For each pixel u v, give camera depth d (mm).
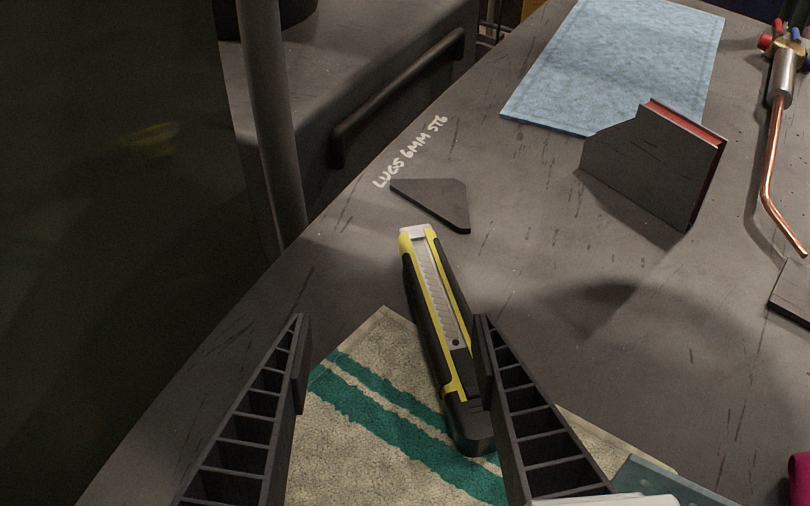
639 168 495
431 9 790
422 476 337
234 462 136
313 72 655
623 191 520
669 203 494
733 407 402
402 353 386
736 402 405
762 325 452
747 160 589
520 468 140
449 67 879
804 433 397
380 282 425
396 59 725
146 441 324
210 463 130
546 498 133
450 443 352
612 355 415
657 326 437
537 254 463
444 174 507
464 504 331
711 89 670
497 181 510
